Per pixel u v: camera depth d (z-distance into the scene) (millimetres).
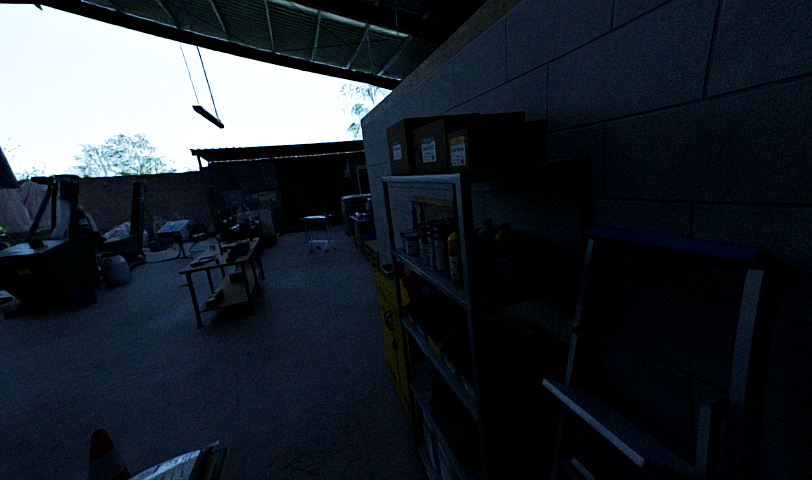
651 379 1136
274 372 3500
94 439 2289
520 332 1524
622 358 1216
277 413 2908
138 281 7880
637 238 971
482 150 1093
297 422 2772
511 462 1576
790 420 867
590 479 1126
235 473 2424
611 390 1291
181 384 3560
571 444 1254
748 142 821
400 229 3550
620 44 1041
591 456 1467
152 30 11000
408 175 1570
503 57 1524
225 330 4661
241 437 2721
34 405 3683
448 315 1787
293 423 2769
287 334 4287
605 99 1101
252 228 8025
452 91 1998
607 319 1237
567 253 1350
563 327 1452
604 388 1319
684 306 997
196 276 7693
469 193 1041
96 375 4032
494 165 1115
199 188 13546
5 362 4760
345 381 3190
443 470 1897
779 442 896
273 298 5649
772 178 799
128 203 12950
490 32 1587
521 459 1548
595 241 1131
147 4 10286
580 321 1173
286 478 2316
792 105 762
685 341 1016
